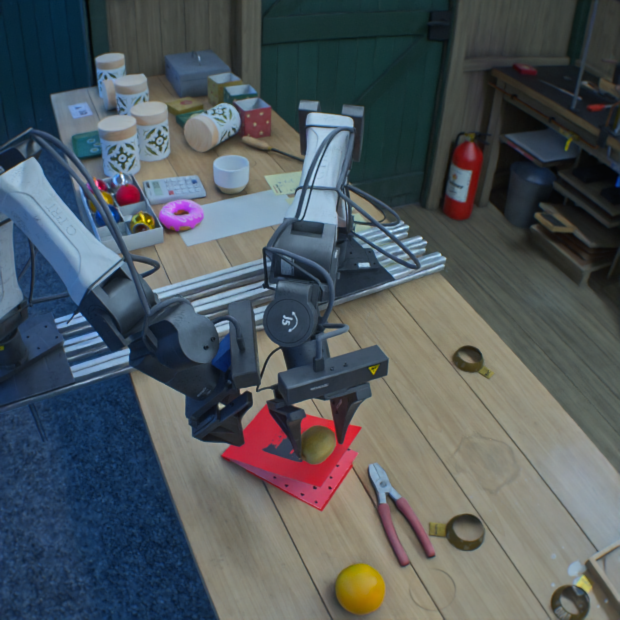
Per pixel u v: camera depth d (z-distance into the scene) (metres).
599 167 2.746
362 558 0.803
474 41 2.711
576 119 2.356
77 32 3.410
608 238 2.698
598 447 2.004
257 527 0.841
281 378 0.670
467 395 1.033
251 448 0.929
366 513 0.859
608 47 2.728
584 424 2.089
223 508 0.865
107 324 0.708
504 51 2.811
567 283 2.742
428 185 3.120
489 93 2.947
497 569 0.779
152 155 1.659
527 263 2.856
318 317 0.747
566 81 2.698
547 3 2.710
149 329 0.706
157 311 0.742
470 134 2.885
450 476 0.905
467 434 0.968
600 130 2.232
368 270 1.231
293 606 0.748
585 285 2.733
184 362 0.691
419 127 2.923
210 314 1.168
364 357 0.690
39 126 3.687
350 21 2.406
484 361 1.096
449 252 2.908
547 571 0.770
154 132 1.617
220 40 2.285
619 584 0.735
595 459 0.917
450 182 3.042
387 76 2.646
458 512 0.855
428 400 1.025
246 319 0.768
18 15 3.196
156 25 2.150
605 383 2.245
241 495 0.882
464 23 2.551
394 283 1.254
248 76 2.358
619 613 0.702
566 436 0.957
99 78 2.009
